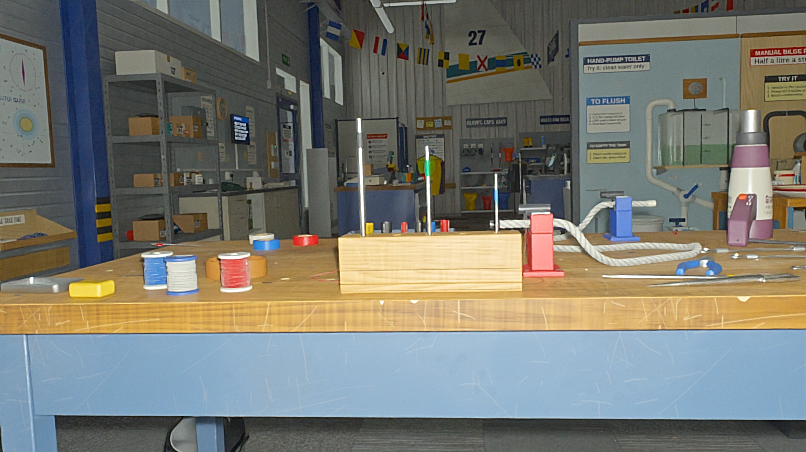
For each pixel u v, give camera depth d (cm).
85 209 426.8
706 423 249.8
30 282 96.8
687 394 80.4
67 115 414.4
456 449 233.5
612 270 95.2
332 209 1078.2
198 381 86.4
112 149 458.4
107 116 456.6
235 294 85.4
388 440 243.2
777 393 79.3
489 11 1350.3
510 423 255.7
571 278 89.5
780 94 441.1
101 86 426.4
